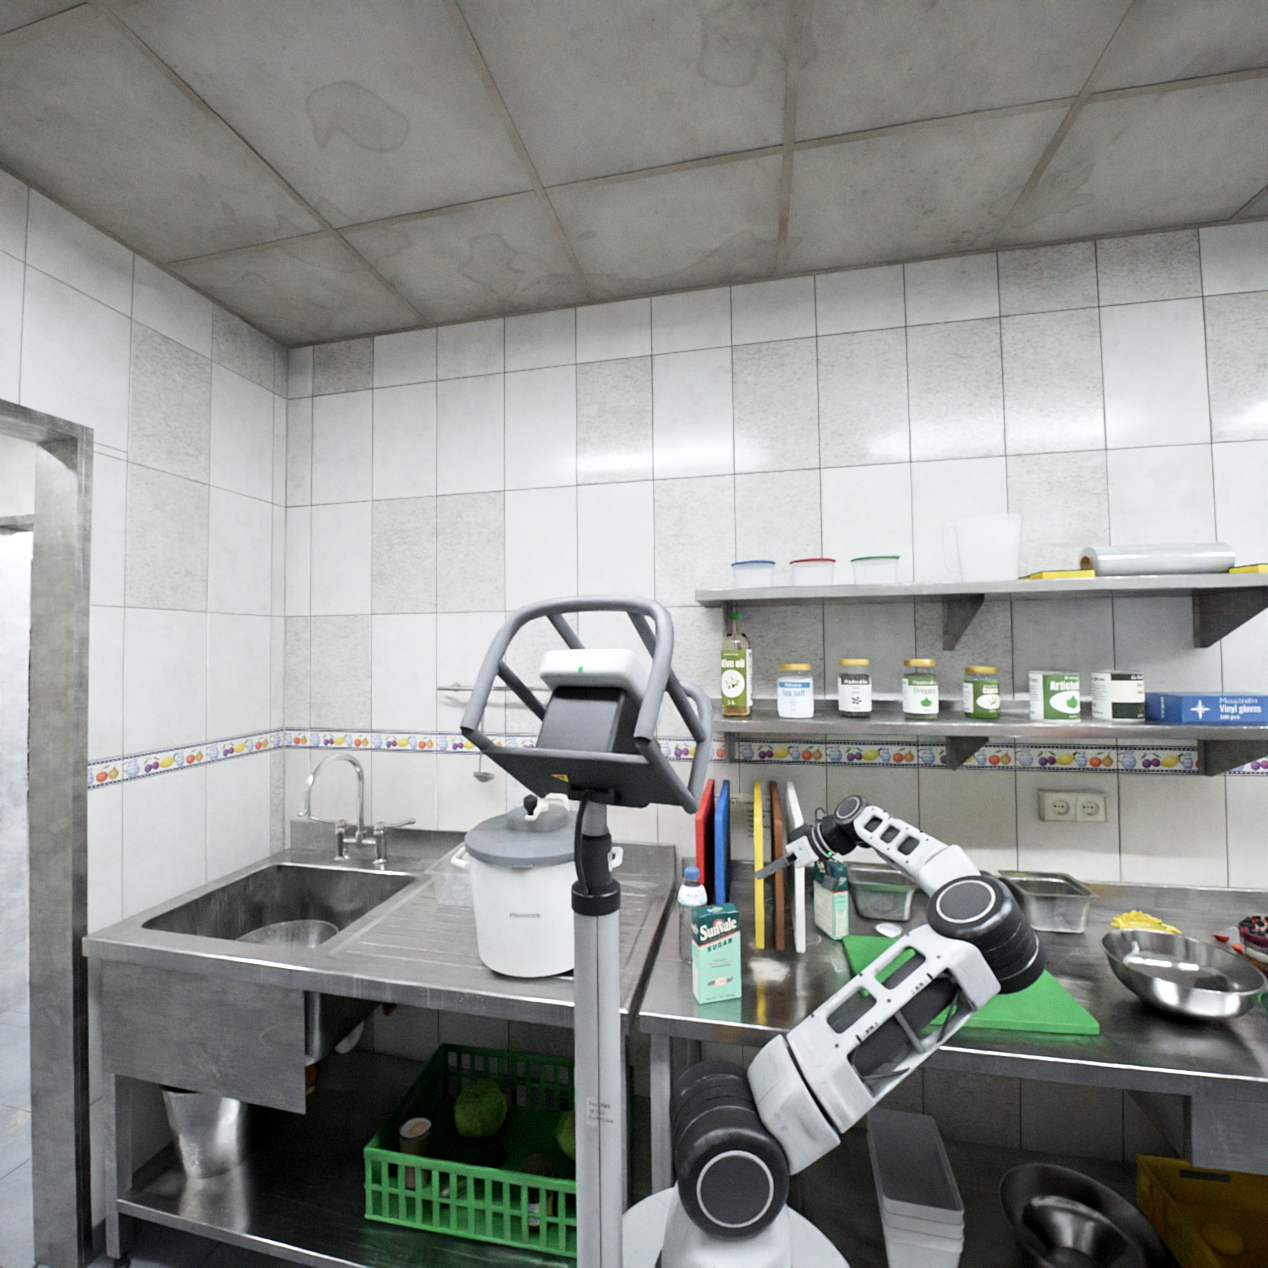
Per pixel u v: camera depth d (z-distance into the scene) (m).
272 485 2.119
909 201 1.490
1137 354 1.599
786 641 1.780
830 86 1.175
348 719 2.096
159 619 1.700
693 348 1.865
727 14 1.035
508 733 1.966
